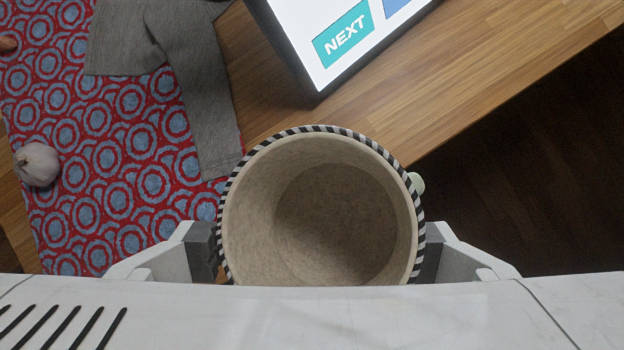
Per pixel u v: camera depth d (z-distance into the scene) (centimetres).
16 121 36.1
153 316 6.2
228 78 34.7
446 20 33.3
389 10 28.8
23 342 5.4
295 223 18.5
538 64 32.4
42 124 35.8
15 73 36.4
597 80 119.6
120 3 35.4
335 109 33.7
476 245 120.8
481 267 9.6
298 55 26.8
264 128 34.2
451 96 33.0
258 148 11.1
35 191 35.5
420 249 10.1
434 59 33.2
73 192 35.1
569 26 32.3
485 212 121.0
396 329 6.2
